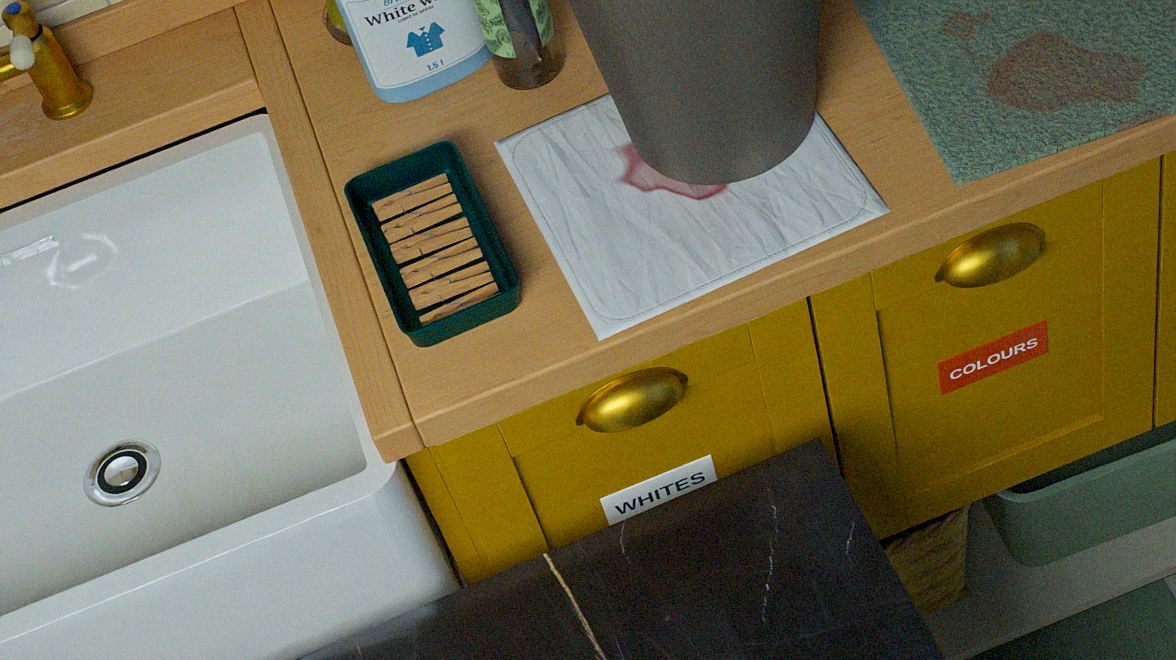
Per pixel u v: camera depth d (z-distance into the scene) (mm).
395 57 1751
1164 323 1799
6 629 1552
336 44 1876
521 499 1674
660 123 1594
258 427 1917
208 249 1966
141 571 1561
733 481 1614
